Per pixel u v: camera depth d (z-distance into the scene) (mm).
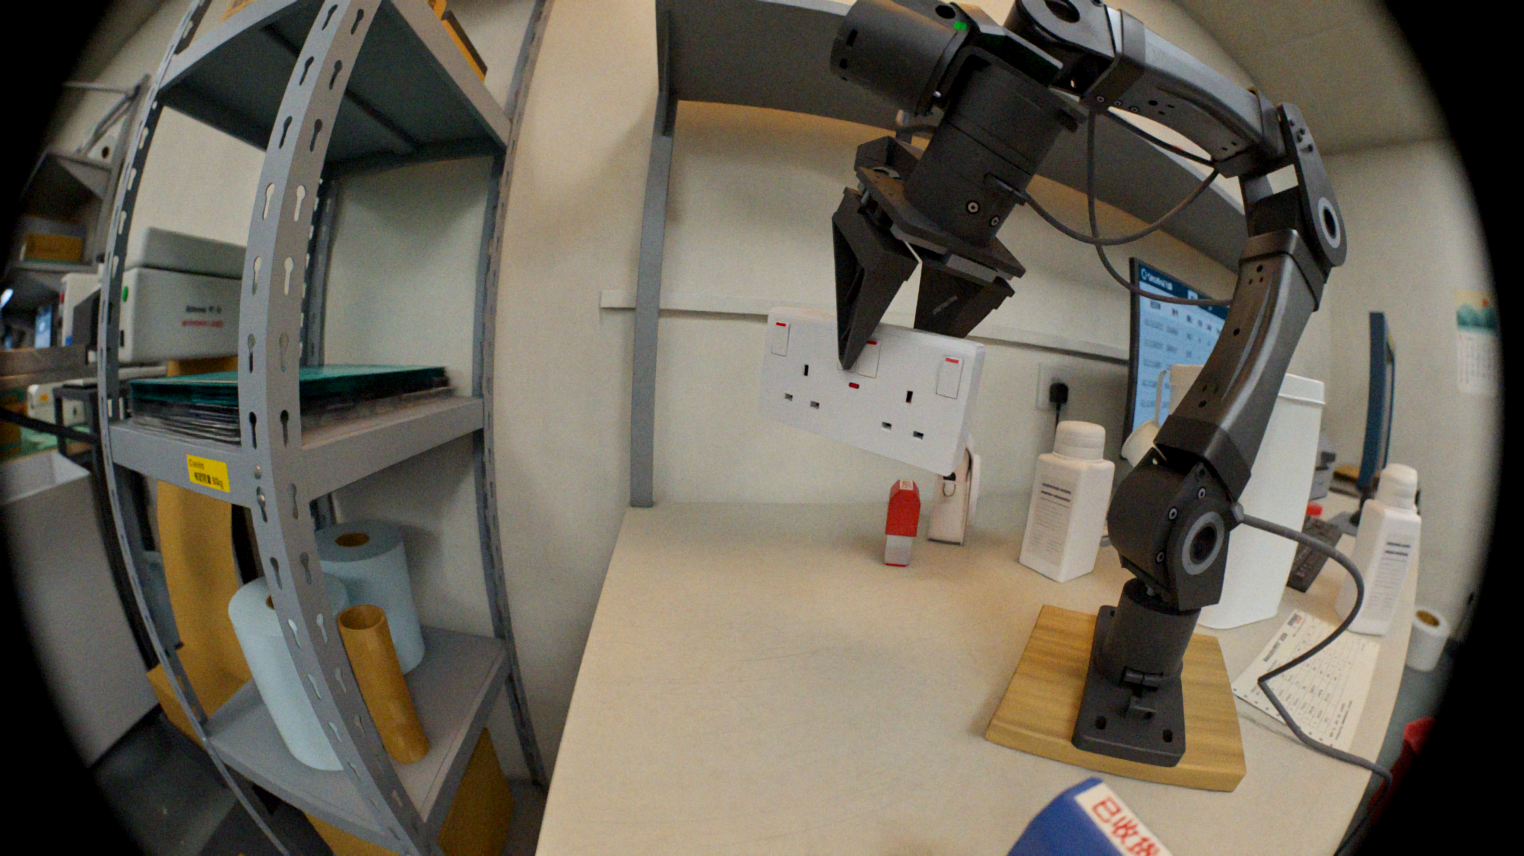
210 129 448
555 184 630
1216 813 86
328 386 321
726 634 345
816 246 696
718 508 666
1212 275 855
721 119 654
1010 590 409
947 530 543
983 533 579
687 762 205
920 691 269
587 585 701
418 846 243
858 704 260
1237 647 216
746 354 699
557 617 700
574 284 653
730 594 414
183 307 319
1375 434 522
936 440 280
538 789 705
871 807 172
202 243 336
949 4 184
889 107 591
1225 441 171
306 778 246
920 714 245
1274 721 118
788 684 283
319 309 572
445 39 319
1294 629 194
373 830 233
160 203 429
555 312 653
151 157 382
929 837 147
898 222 225
